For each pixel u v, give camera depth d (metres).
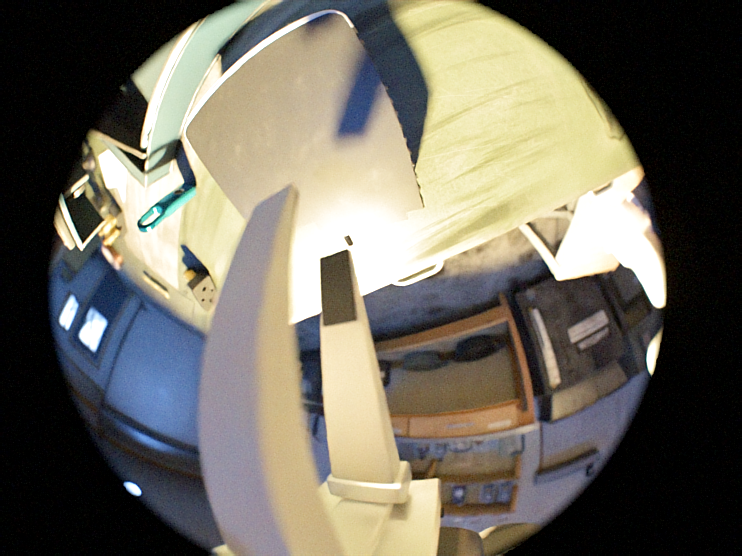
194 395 2.384
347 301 0.068
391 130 0.059
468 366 1.307
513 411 0.537
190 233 0.169
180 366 2.408
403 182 0.078
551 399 0.435
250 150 0.066
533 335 0.672
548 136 0.052
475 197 0.115
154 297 0.402
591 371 0.296
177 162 0.094
